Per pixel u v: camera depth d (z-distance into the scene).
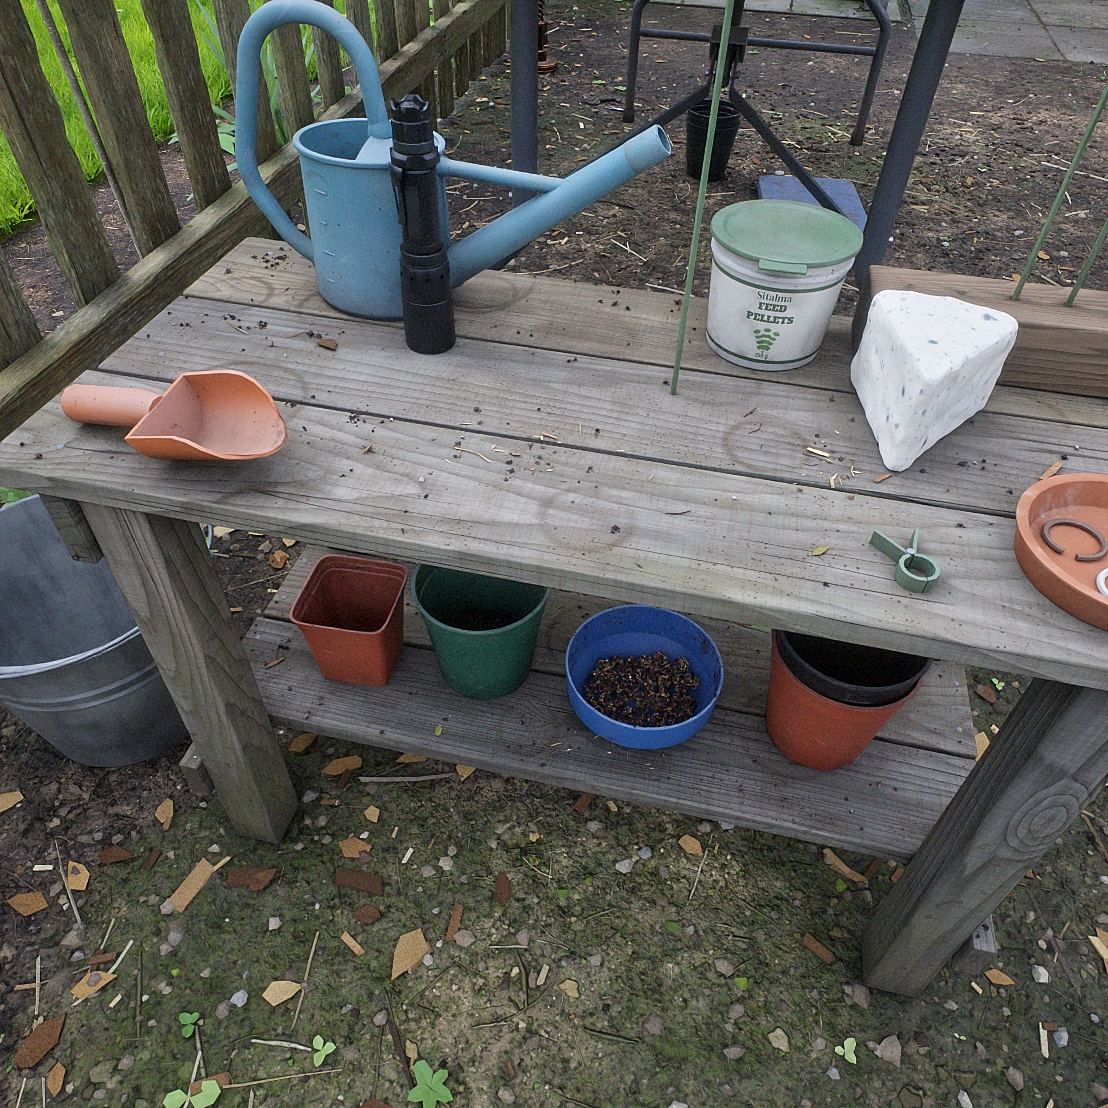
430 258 0.562
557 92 2.507
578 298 0.674
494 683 0.743
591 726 0.709
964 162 2.181
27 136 0.918
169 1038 0.696
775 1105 0.675
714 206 1.944
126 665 0.755
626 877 0.802
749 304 0.571
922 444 0.521
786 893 0.796
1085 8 3.398
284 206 1.398
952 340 0.506
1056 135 2.328
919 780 0.719
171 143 2.140
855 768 0.725
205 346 0.606
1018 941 0.773
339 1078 0.678
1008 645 0.427
